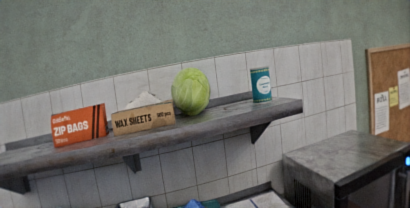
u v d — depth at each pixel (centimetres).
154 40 90.3
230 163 100.1
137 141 61.9
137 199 83.9
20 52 78.7
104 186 89.5
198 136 65.2
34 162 55.9
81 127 69.6
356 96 113.7
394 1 117.6
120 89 88.7
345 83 111.4
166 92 92.6
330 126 110.7
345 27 109.5
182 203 96.8
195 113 80.7
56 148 65.4
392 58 117.3
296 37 103.3
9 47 77.4
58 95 83.4
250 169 102.3
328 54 107.9
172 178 95.2
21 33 78.3
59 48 82.4
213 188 99.2
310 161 86.0
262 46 99.9
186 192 96.8
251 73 79.7
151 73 90.9
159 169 93.9
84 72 85.2
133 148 61.8
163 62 91.6
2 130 78.6
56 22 81.4
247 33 98.1
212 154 98.2
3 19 76.0
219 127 66.5
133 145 61.8
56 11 81.0
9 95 78.6
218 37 95.6
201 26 93.9
